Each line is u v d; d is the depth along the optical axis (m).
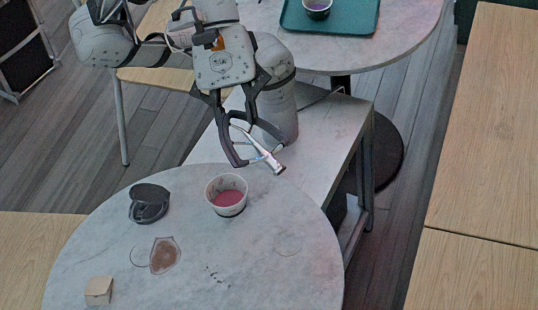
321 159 1.943
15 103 2.867
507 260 1.947
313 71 1.982
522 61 2.412
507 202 2.063
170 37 1.537
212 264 1.602
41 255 1.946
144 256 1.613
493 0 2.882
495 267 1.934
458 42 3.084
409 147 2.744
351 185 2.604
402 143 2.738
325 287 1.570
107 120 2.816
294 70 1.805
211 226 1.663
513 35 2.489
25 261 1.935
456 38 3.114
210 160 1.938
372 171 2.284
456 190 2.087
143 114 2.836
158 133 2.778
